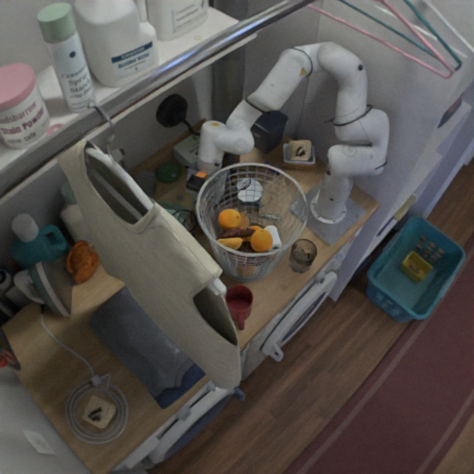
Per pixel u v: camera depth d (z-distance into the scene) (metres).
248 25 0.527
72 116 0.866
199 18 1.008
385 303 2.158
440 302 2.275
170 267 0.554
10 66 0.757
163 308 0.792
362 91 1.097
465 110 1.593
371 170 1.218
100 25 0.762
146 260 0.629
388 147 1.317
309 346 2.163
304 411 1.998
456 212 2.589
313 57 1.162
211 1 1.214
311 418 1.981
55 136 0.424
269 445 1.916
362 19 1.066
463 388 2.030
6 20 0.785
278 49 1.388
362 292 2.313
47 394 1.166
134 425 1.134
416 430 1.932
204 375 1.194
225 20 1.046
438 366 2.096
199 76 1.428
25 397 1.102
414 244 2.381
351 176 1.305
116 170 0.531
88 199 0.670
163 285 0.645
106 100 0.449
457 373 2.073
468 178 2.734
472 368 2.083
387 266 2.386
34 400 1.155
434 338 2.174
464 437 1.903
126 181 0.528
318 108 1.442
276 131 1.530
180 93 1.416
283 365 2.113
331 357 2.134
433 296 2.080
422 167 1.865
